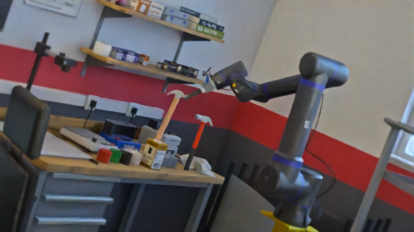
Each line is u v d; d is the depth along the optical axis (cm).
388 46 547.6
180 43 529.7
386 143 361.4
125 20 484.2
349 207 551.9
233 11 562.4
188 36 527.6
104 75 487.2
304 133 427.1
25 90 328.6
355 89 557.9
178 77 501.8
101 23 468.1
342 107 562.0
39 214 401.8
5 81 425.1
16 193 314.5
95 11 462.6
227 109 598.8
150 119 516.6
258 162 593.7
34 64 429.5
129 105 506.0
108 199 433.7
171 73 500.9
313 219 521.3
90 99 477.1
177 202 592.0
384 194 539.1
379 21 552.8
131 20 488.2
